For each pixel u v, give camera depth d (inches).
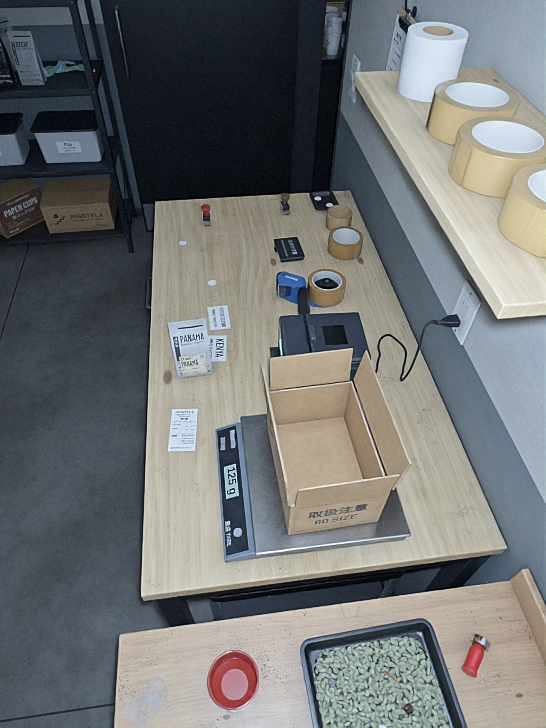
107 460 80.55
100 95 104.02
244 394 46.11
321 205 66.90
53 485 77.56
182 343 44.04
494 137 24.61
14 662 61.95
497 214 22.18
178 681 31.99
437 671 32.31
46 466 79.69
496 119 24.22
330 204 66.83
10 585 67.86
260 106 102.41
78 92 89.52
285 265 58.57
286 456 39.67
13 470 79.14
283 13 90.74
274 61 96.47
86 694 59.89
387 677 32.21
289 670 32.48
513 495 35.92
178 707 31.09
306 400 39.67
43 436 83.32
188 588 34.95
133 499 76.24
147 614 65.74
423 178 24.17
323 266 58.55
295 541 35.43
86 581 68.34
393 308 54.01
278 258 59.41
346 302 54.53
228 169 111.68
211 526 37.88
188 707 31.10
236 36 92.49
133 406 87.58
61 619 65.20
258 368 48.19
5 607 66.05
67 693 59.93
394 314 53.39
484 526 38.19
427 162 25.17
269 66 97.02
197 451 42.11
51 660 62.15
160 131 103.55
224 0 88.12
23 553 70.69
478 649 32.49
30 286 107.89
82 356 95.00
